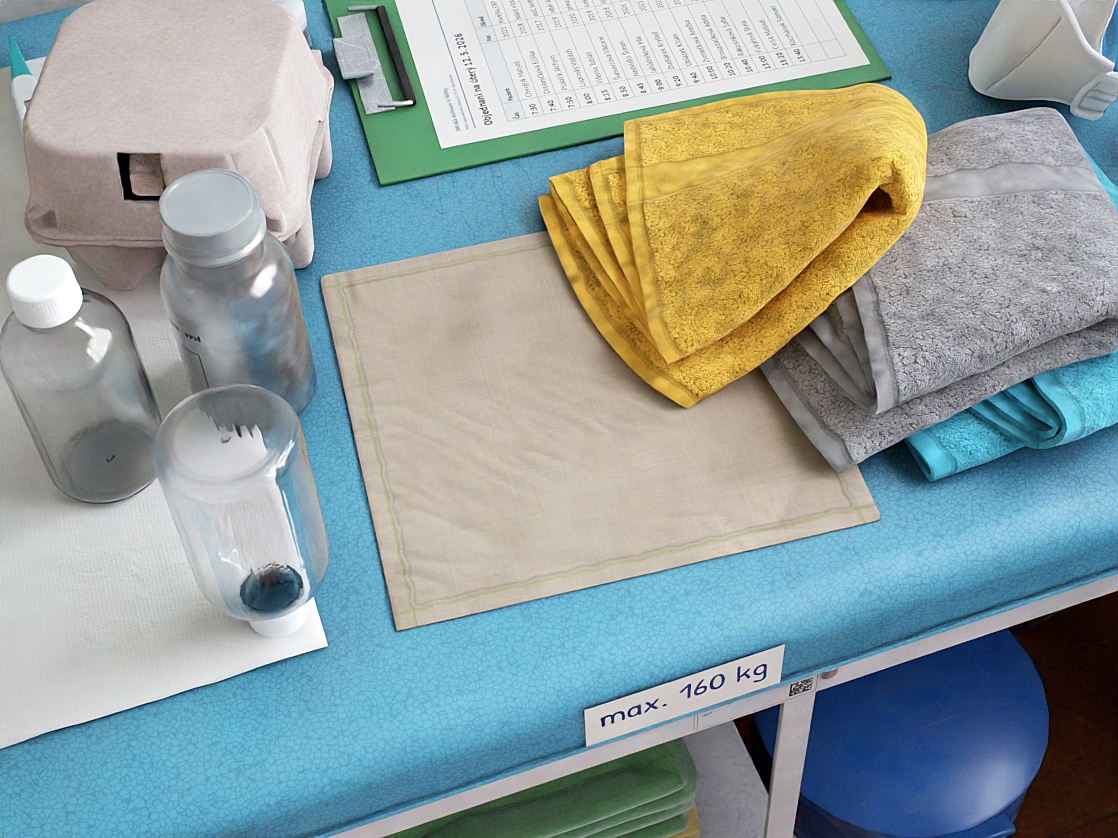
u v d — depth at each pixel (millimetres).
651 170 925
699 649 764
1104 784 1441
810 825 1156
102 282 906
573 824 985
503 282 910
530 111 997
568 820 985
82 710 747
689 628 766
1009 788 1124
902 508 803
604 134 982
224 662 762
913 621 801
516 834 980
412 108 1004
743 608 772
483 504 813
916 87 1002
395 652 763
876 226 815
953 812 1113
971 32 1034
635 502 811
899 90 1001
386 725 740
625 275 882
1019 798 1126
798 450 827
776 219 840
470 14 1060
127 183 943
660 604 774
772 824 1039
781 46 1027
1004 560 794
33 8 1131
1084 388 805
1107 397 801
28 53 1058
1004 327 792
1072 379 811
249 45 878
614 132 983
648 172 924
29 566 799
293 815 738
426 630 770
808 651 787
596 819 989
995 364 799
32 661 764
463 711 745
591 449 833
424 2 1070
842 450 808
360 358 878
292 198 865
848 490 810
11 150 997
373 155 978
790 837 1065
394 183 965
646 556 790
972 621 820
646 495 813
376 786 744
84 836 714
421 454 835
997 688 1163
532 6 1063
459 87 1014
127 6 904
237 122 838
